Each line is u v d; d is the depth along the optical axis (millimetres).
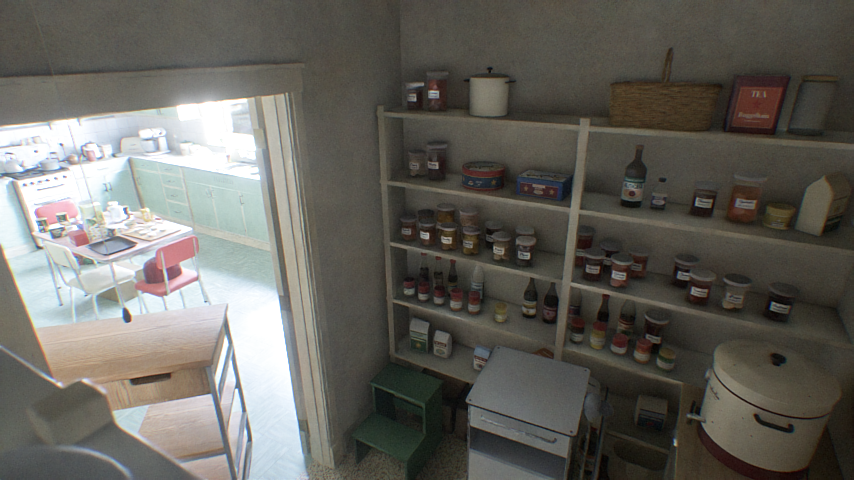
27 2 1118
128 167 6332
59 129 5977
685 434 1733
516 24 2166
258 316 4158
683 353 2238
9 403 424
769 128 1643
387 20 2358
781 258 1958
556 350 2310
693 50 1864
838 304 1909
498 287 2712
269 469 2643
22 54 1127
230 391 2561
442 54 2396
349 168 2305
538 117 2110
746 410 1482
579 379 2030
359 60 2224
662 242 2173
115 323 2284
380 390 2746
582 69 2091
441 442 2813
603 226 2285
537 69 2187
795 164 1826
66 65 1208
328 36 2016
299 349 2404
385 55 2396
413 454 2477
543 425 1786
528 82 2228
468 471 2070
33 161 5739
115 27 1292
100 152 6316
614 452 2460
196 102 1519
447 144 2559
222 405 2460
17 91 1116
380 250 2688
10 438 386
